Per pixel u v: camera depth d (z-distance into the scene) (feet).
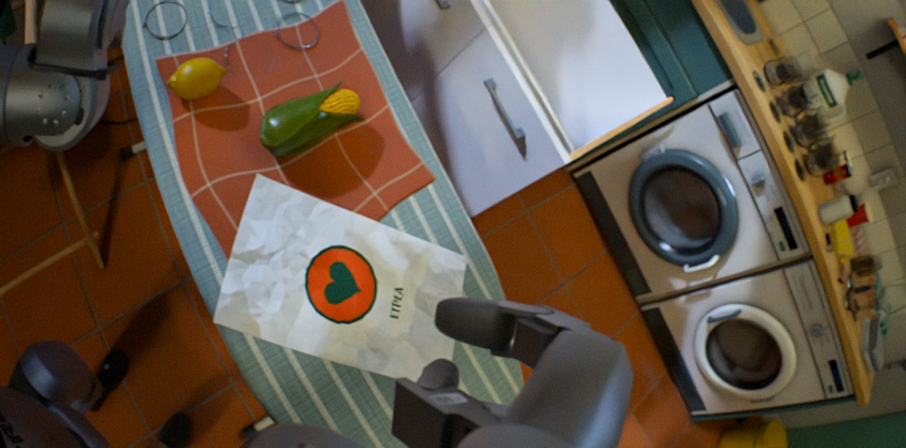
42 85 0.514
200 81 1.550
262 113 1.830
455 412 0.613
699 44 5.147
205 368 3.673
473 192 3.805
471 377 2.105
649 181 6.217
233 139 1.728
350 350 1.814
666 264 6.609
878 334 5.320
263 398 1.556
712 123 5.445
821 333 5.282
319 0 2.123
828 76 5.482
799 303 5.469
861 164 6.047
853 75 5.666
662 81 5.590
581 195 7.173
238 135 1.745
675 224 7.175
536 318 0.815
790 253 5.346
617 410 0.577
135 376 3.207
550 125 3.154
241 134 1.754
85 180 3.260
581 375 0.591
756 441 7.029
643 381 6.927
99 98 0.640
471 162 3.680
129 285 3.389
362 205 2.017
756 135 5.139
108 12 0.579
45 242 2.857
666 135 5.898
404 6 3.437
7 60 0.455
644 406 6.807
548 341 0.771
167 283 3.645
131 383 3.161
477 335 0.837
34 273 2.514
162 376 3.382
